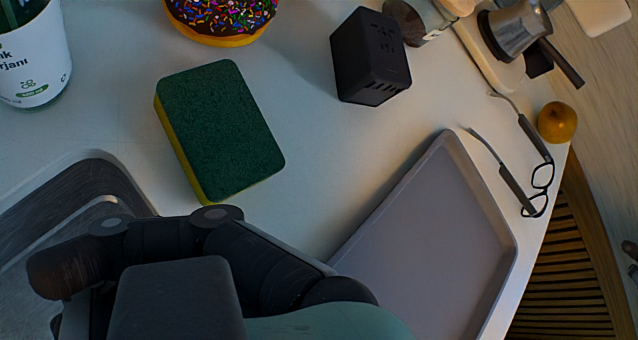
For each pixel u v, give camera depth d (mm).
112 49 237
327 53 342
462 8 333
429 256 338
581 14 339
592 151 680
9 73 146
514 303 403
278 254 81
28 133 194
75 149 210
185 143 218
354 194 314
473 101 460
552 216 837
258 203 267
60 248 82
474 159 424
